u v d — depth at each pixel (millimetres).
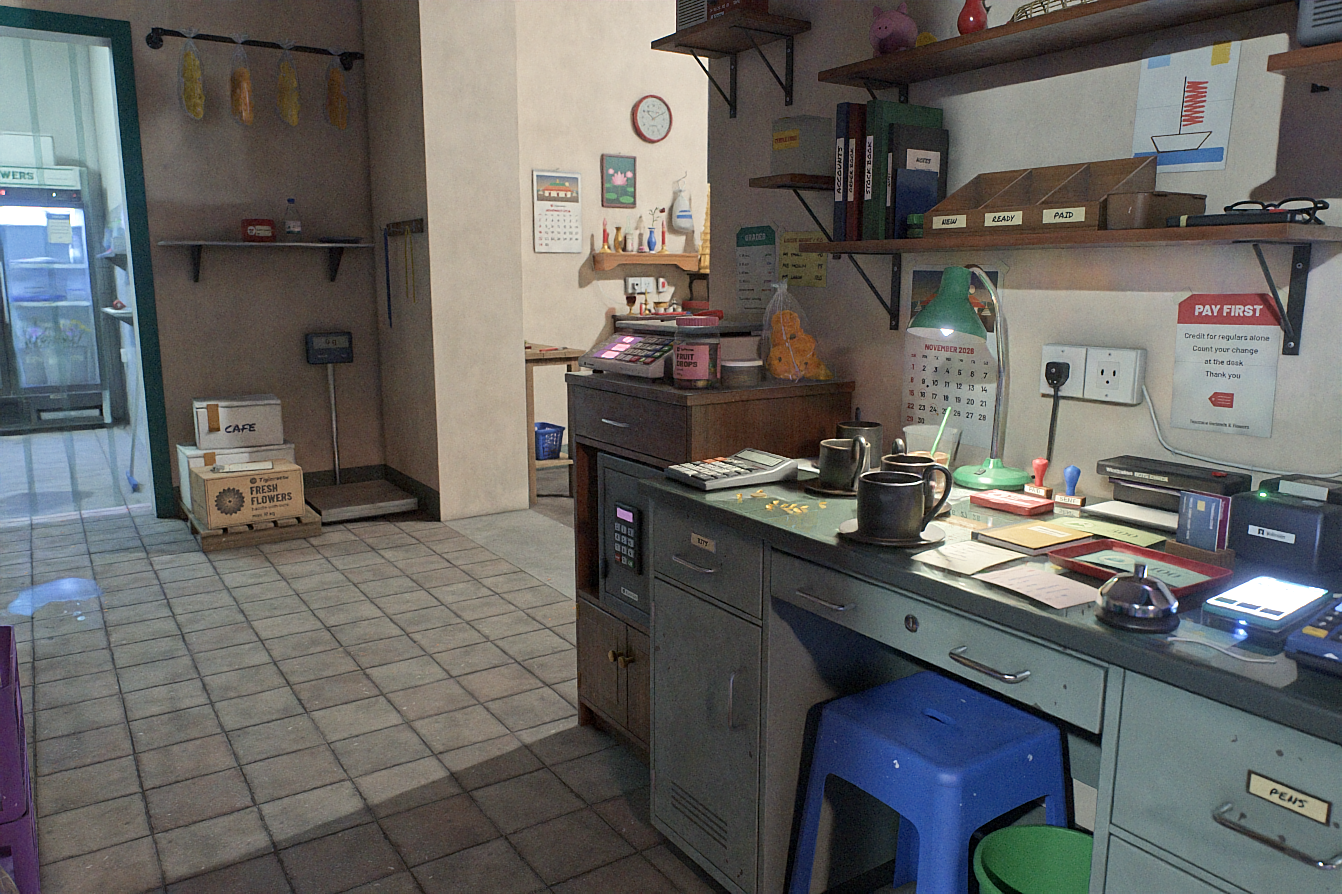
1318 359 1329
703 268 5839
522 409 4567
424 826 1968
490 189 4317
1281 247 1354
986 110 1742
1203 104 1422
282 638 2992
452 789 2110
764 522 1449
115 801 2059
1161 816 976
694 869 1810
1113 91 1538
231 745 2307
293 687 2634
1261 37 1348
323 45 4594
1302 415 1353
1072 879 1352
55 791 2098
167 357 4418
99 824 1972
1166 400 1516
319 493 4640
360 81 4713
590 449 2300
